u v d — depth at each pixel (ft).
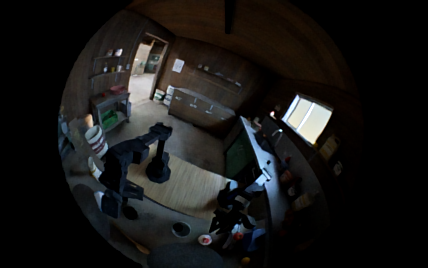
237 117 9.875
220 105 8.356
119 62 2.773
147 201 1.030
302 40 0.929
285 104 5.032
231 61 7.105
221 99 9.142
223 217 0.762
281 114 5.207
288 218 1.080
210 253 0.550
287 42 1.691
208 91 8.886
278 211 1.432
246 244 0.702
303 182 2.082
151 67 26.302
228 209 1.940
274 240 0.645
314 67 1.637
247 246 0.646
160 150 1.706
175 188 1.960
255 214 1.856
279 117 5.331
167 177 2.076
